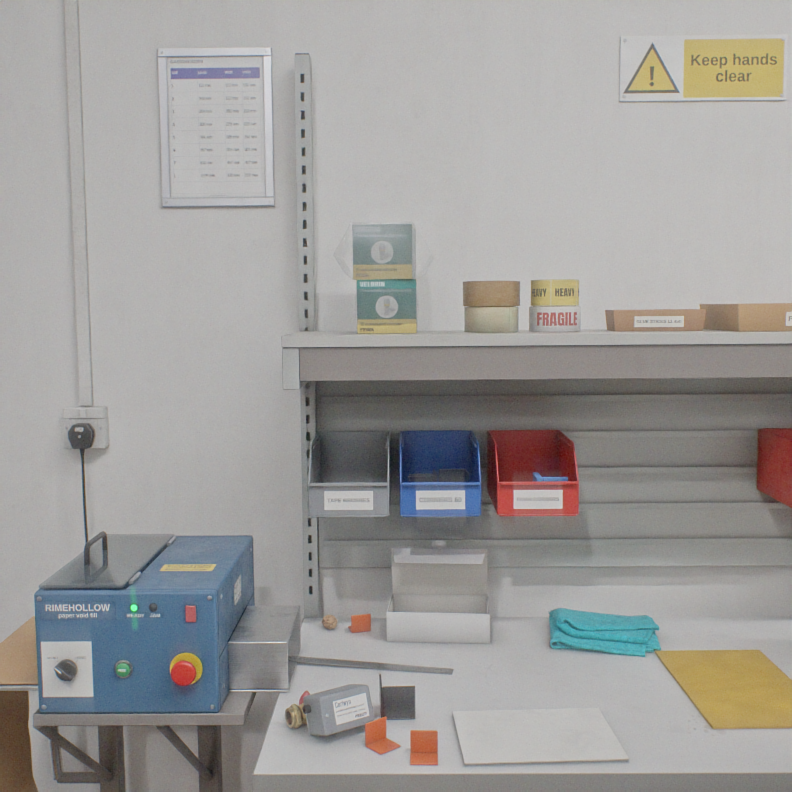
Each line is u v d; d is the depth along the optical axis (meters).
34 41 1.984
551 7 1.967
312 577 2.015
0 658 1.673
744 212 2.001
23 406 2.054
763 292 2.016
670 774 1.343
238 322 2.033
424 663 1.761
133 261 2.023
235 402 2.048
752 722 1.492
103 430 2.024
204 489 2.066
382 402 2.005
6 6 1.978
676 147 1.990
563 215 2.005
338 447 2.003
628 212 2.004
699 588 2.075
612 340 1.680
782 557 2.027
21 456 2.064
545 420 2.005
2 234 2.021
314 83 1.986
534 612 2.084
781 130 1.985
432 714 1.542
